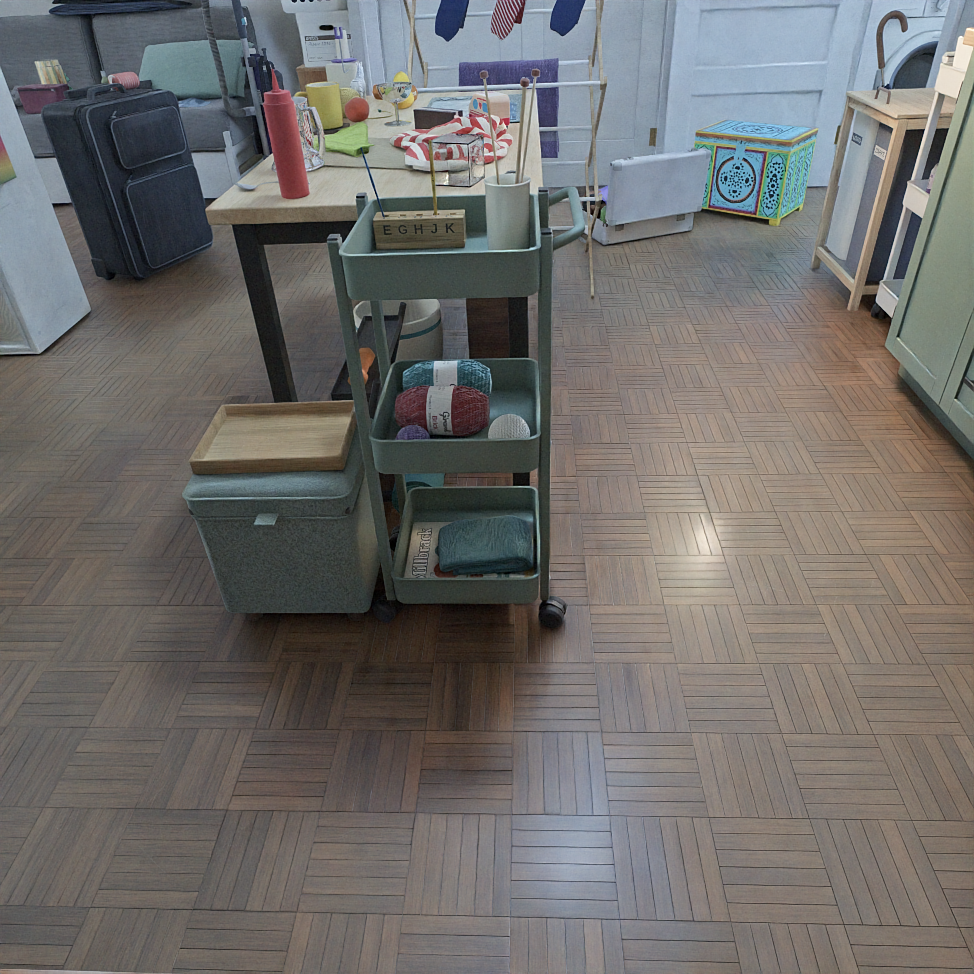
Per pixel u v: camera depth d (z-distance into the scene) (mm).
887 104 2397
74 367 2525
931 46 3707
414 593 1418
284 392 1583
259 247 1411
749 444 1974
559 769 1221
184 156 3169
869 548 1624
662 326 2596
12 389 2411
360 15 3631
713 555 1627
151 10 4245
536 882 1076
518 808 1169
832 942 996
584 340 2531
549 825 1144
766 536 1671
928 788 1168
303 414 1457
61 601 1594
